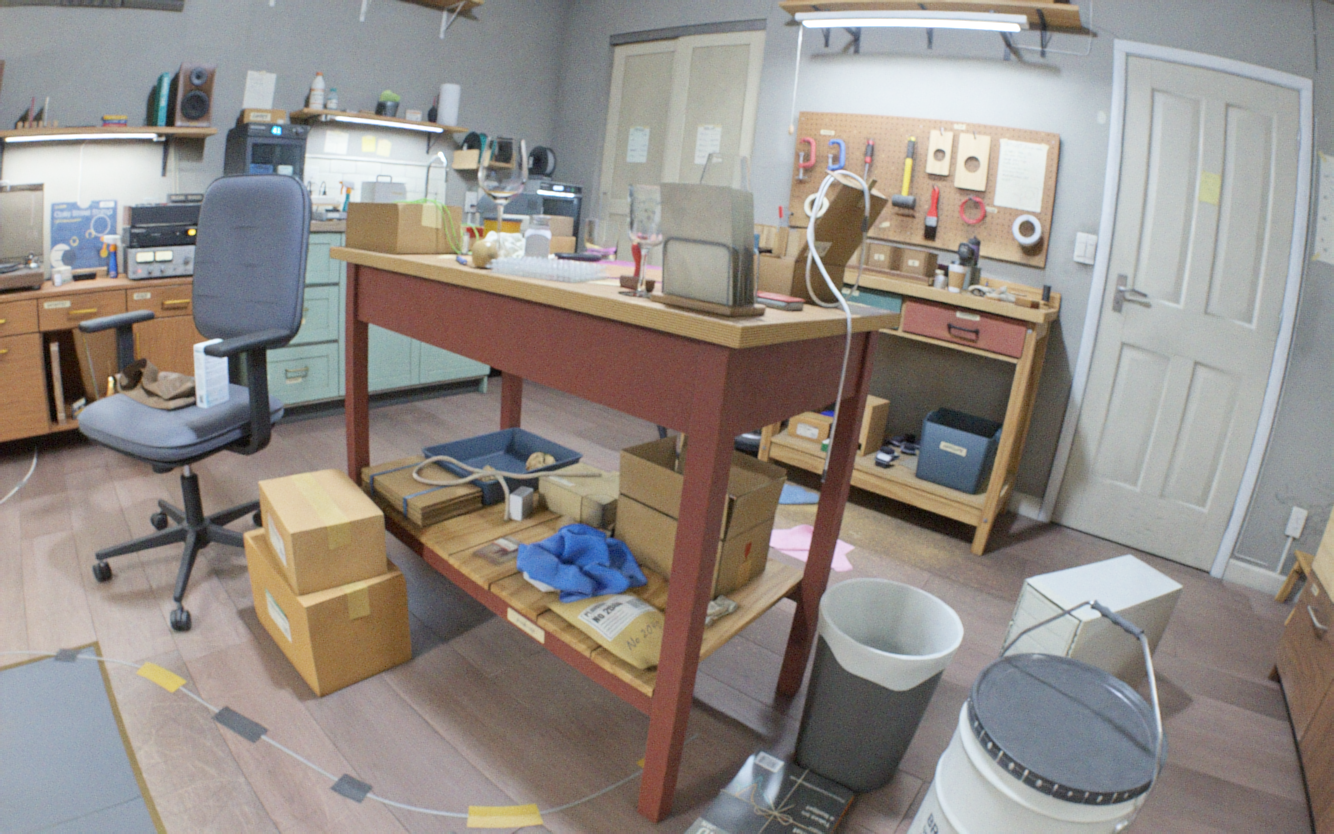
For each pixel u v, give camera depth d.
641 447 1.387
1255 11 1.564
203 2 2.170
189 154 2.375
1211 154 1.854
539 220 1.153
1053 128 2.261
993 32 2.328
